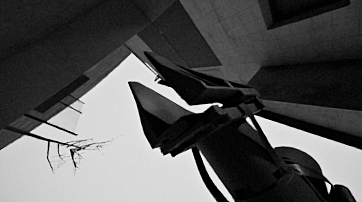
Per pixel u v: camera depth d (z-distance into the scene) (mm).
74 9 847
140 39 5860
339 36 2085
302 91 2273
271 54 2911
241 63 3634
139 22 1153
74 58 982
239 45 3185
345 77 2074
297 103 2171
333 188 143
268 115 4778
